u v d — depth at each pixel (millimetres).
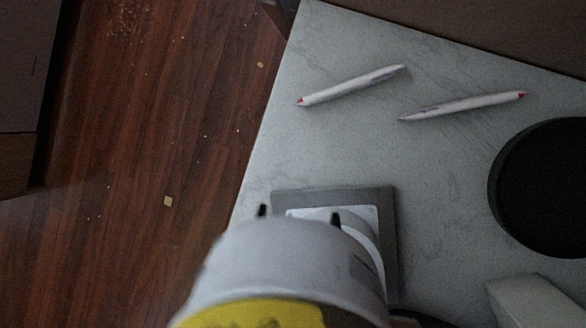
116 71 1478
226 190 1465
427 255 453
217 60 1397
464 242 443
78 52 1496
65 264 1656
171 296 1581
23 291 1721
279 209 462
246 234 125
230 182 1457
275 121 464
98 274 1632
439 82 423
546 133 397
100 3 1449
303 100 411
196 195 1492
